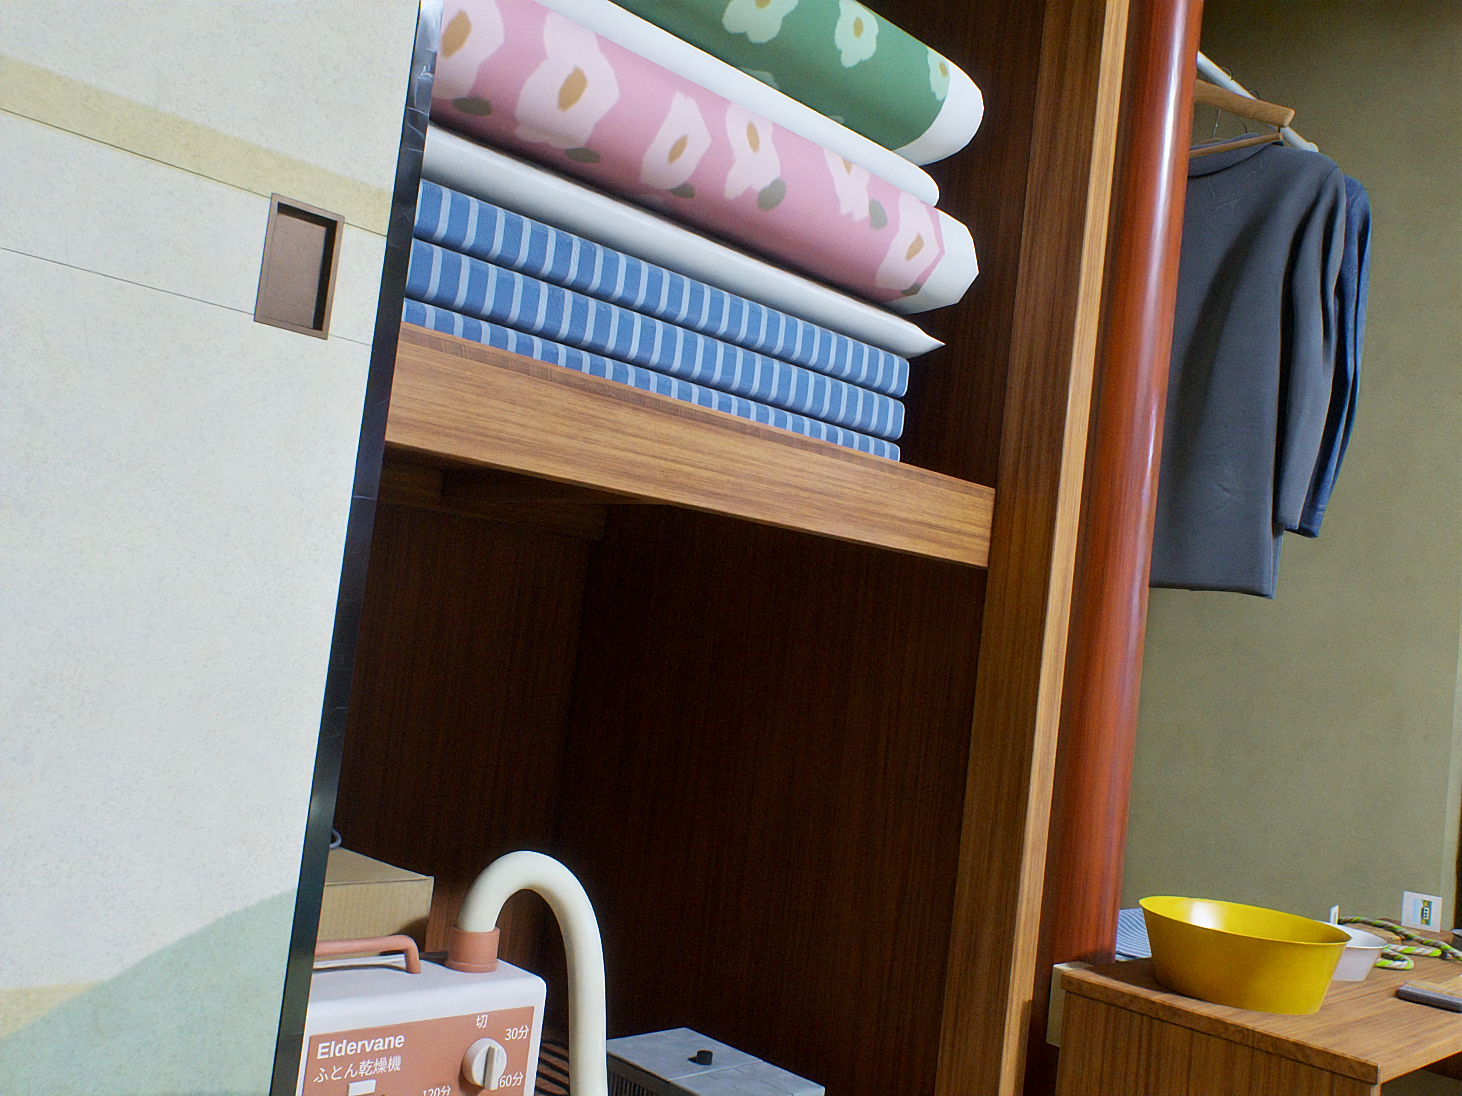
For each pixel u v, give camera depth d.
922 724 1.629
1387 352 2.593
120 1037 0.807
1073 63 1.554
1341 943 1.363
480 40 1.086
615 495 1.623
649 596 2.013
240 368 0.846
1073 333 1.505
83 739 0.787
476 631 1.983
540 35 1.130
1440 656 2.454
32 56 0.757
